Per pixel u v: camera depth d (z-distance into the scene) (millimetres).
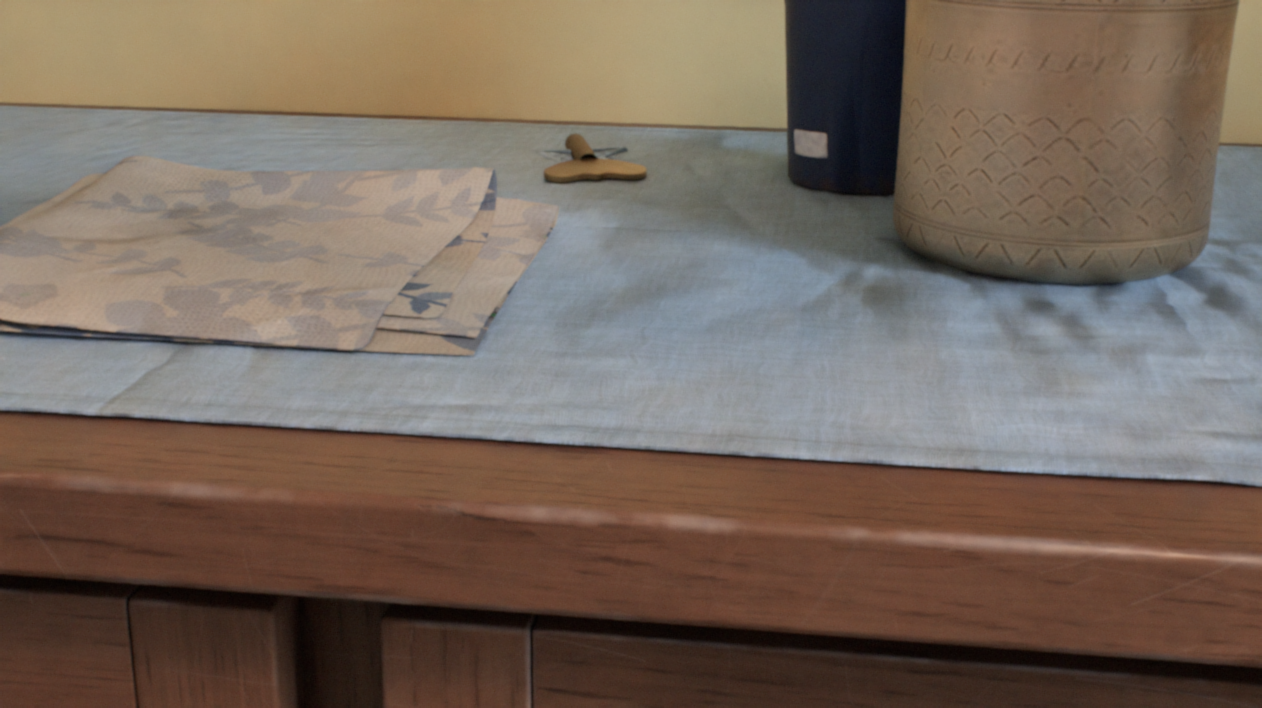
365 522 313
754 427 347
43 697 361
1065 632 299
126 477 321
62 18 770
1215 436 344
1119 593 295
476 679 344
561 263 483
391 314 409
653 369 385
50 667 359
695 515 305
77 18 769
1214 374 387
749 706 337
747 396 367
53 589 354
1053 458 331
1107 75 436
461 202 514
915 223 480
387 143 673
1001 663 326
